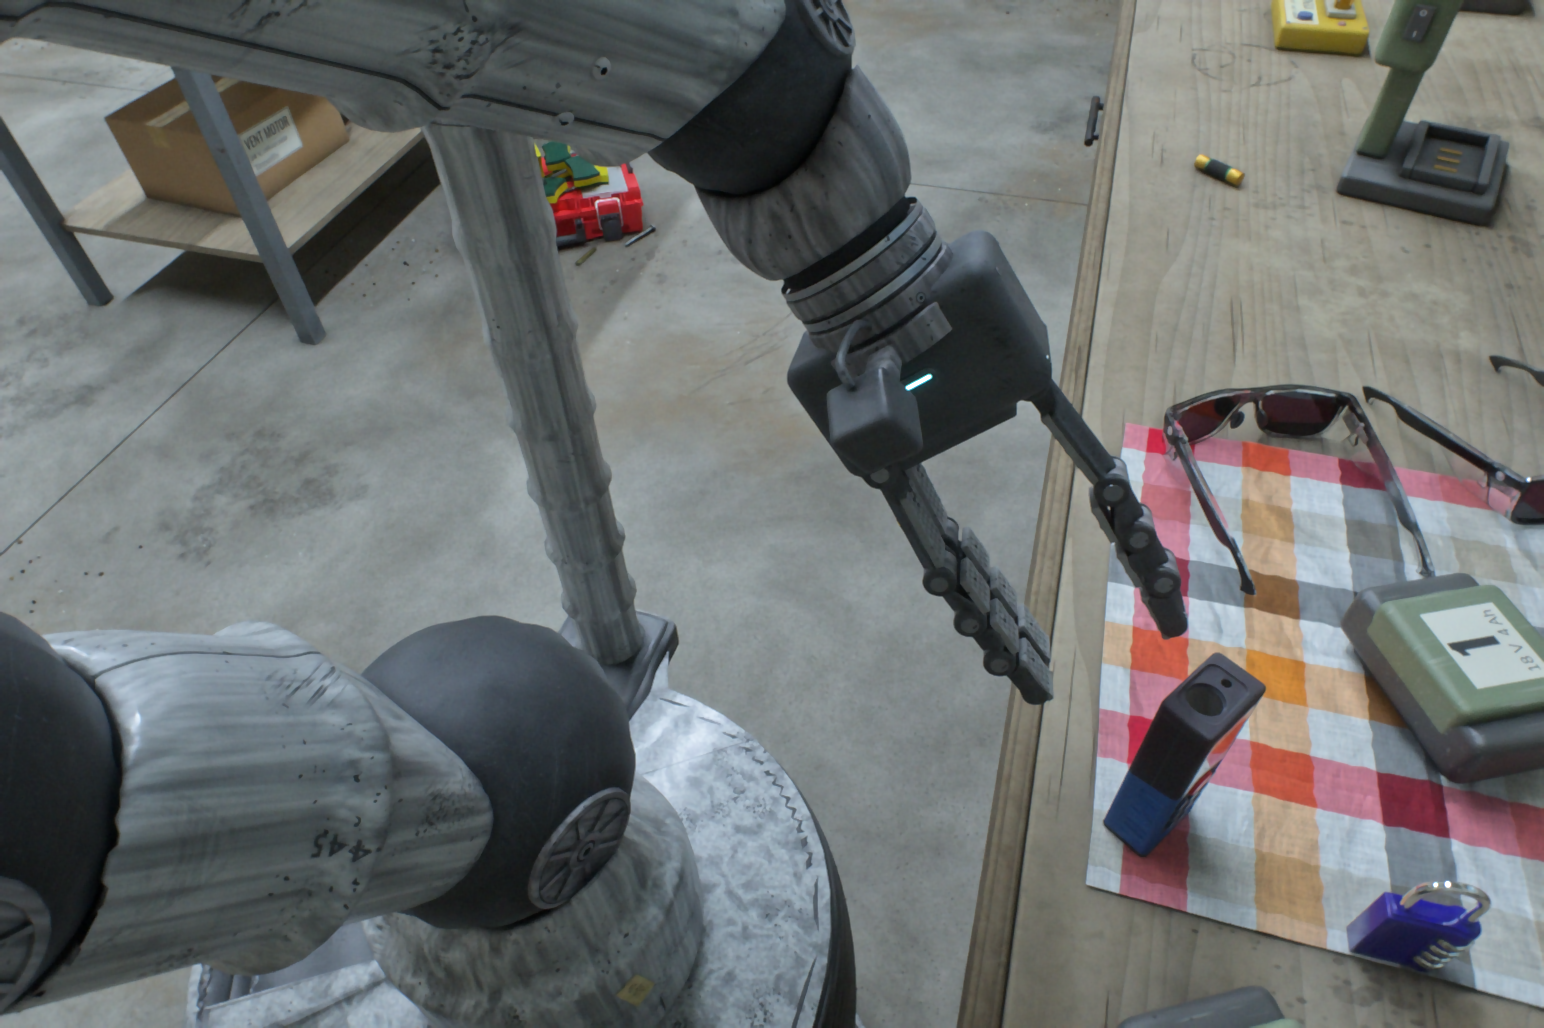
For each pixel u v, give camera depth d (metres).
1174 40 1.243
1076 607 0.644
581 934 0.418
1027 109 3.032
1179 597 0.431
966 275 0.352
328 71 0.212
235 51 0.196
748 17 0.297
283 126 2.344
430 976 0.430
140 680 0.258
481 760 0.360
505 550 1.866
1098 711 0.591
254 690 0.280
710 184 0.351
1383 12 1.282
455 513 1.936
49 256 2.625
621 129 0.286
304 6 0.193
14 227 2.733
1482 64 1.170
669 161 0.349
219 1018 0.521
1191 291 0.878
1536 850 0.523
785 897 0.567
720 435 2.066
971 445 2.023
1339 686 0.596
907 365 0.372
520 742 0.367
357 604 1.788
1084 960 0.495
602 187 2.573
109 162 2.977
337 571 1.843
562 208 2.529
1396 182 0.952
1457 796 0.545
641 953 0.445
